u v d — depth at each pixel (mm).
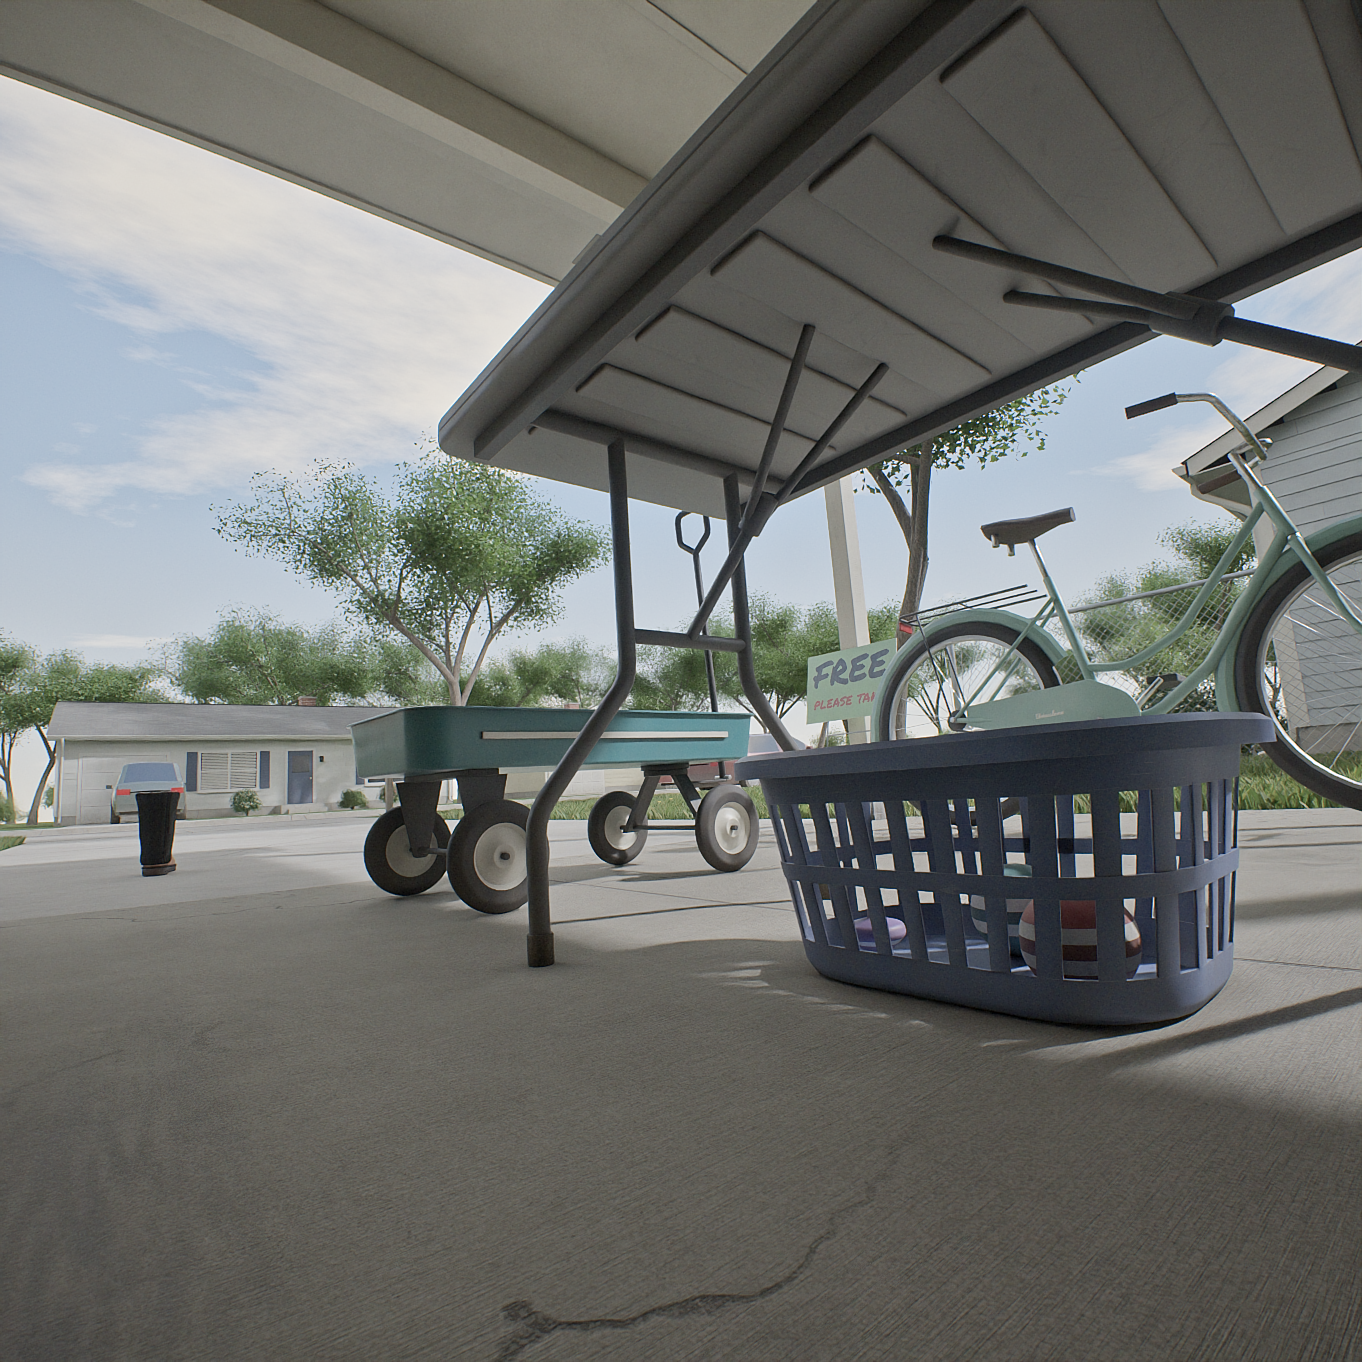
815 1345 238
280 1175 373
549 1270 288
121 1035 625
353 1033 611
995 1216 302
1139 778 489
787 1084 459
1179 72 513
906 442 1064
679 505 1323
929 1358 228
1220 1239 270
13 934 1207
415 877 1498
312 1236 317
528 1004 673
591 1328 253
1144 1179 318
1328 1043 440
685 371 890
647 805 1818
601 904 1241
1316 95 522
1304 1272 246
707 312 778
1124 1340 226
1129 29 479
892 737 2516
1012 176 610
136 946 1058
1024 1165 341
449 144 2240
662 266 685
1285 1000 524
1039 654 2147
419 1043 578
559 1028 599
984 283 741
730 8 2049
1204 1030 484
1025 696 2118
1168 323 569
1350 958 606
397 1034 604
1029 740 492
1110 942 496
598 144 2496
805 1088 450
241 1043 595
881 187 608
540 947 819
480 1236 313
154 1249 307
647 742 1497
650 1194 341
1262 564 1731
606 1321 256
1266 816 1848
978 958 707
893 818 607
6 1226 324
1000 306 781
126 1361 239
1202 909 511
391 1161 385
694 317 778
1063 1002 511
